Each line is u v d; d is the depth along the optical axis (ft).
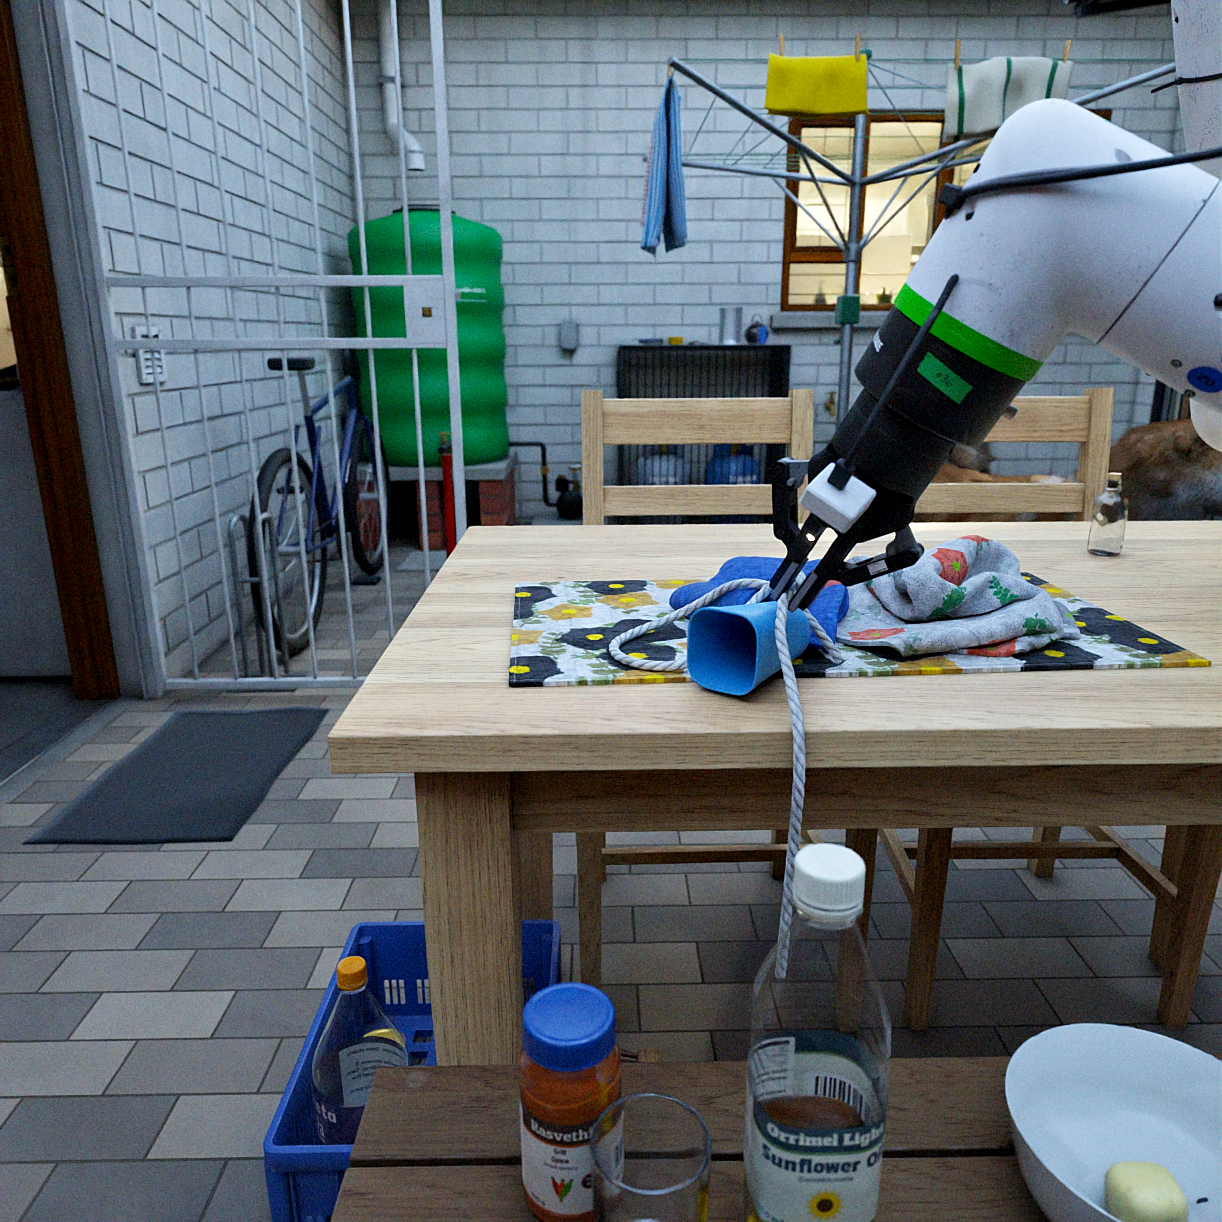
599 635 2.778
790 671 2.192
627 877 5.788
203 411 7.904
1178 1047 2.017
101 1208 3.596
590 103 15.425
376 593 12.280
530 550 3.959
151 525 8.591
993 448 17.112
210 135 9.984
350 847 6.143
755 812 2.424
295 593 12.298
